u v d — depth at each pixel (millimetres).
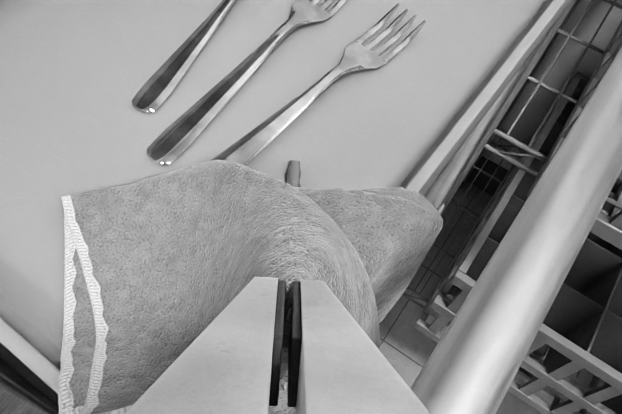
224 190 233
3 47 301
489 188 1315
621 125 195
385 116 304
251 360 101
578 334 810
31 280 236
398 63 326
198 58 312
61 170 265
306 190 251
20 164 265
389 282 253
